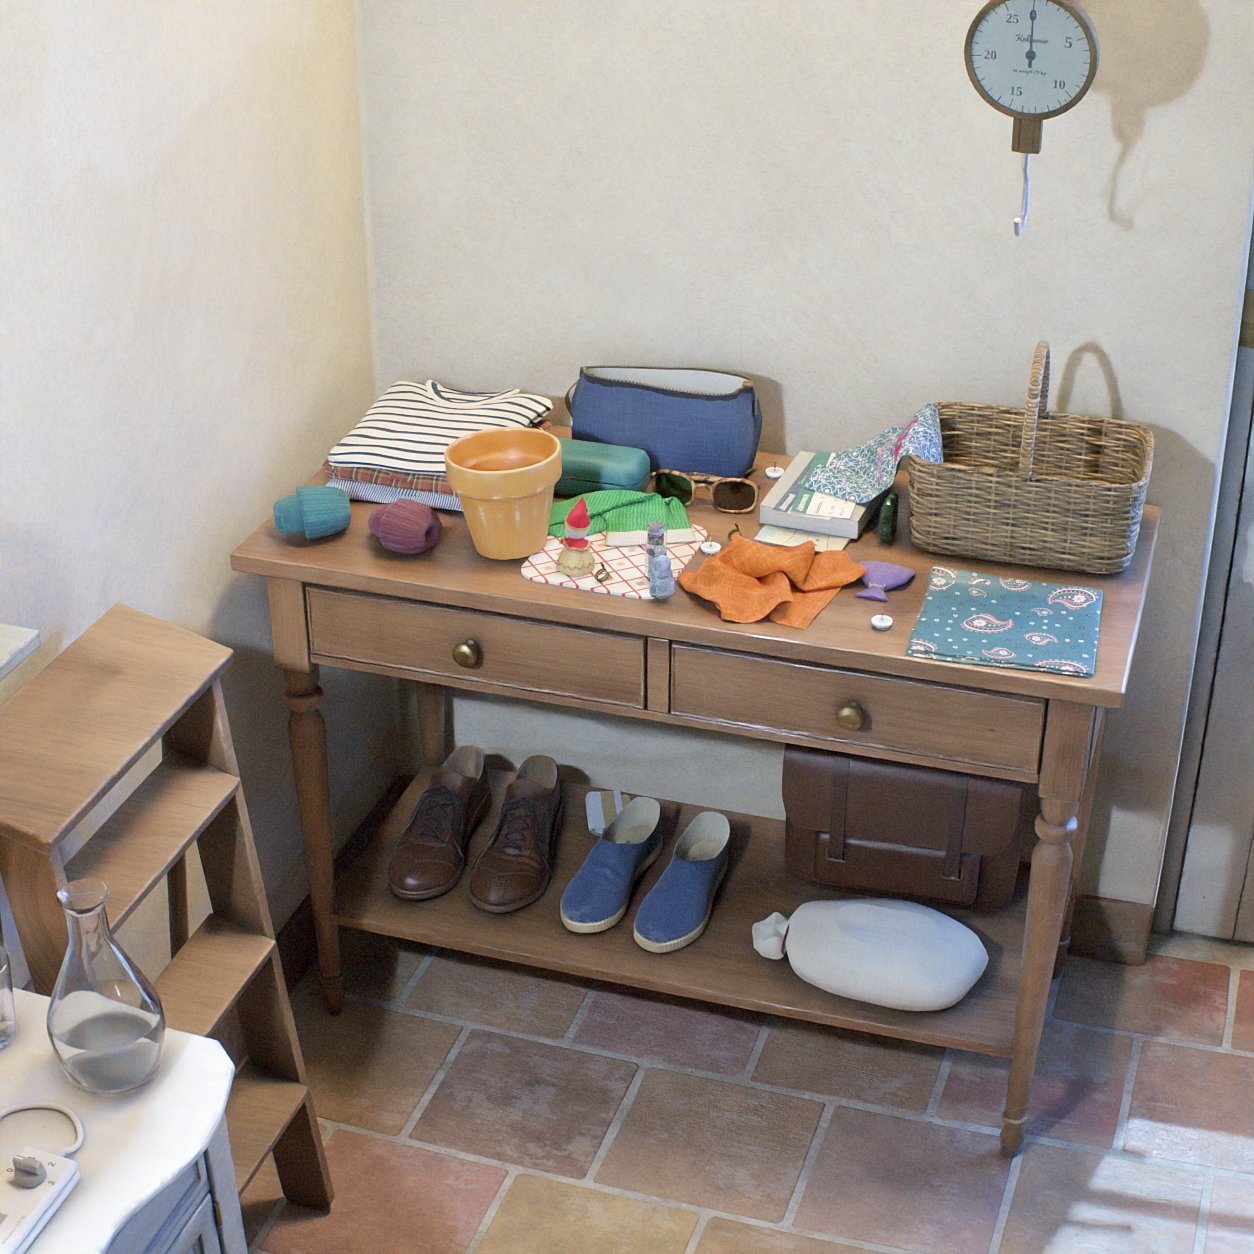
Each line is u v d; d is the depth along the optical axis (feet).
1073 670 7.481
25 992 6.457
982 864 9.167
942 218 8.535
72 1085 6.070
